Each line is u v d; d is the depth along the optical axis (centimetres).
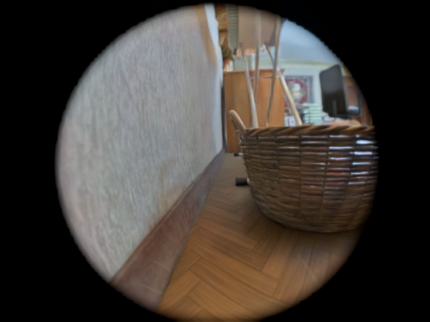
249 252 18.7
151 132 16.8
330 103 195.3
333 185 16.9
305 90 472.7
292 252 17.8
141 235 14.0
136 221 13.4
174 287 13.9
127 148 12.7
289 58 428.0
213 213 29.6
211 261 17.5
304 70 459.7
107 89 10.1
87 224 8.2
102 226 9.4
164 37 19.1
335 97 183.8
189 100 32.5
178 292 13.3
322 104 208.7
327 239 19.0
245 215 28.1
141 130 14.8
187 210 25.2
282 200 21.6
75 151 7.7
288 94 60.3
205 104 52.5
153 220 16.5
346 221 18.2
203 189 37.6
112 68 10.3
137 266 11.5
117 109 11.3
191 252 19.2
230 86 125.6
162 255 15.3
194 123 36.5
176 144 24.4
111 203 10.5
